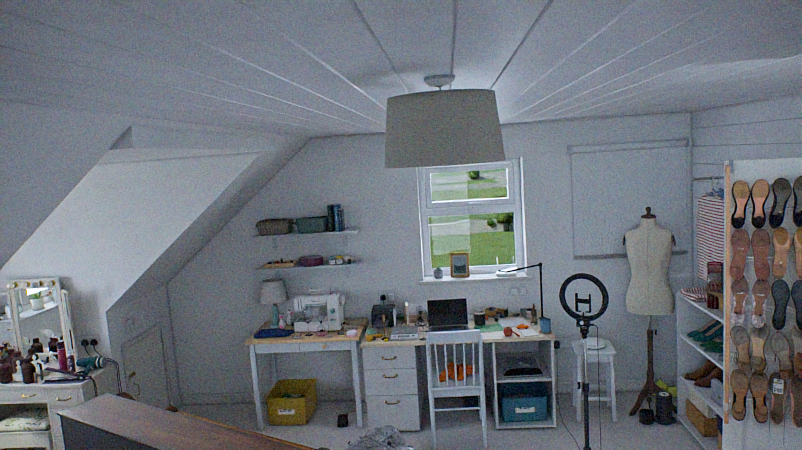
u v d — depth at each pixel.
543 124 4.761
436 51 1.209
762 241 2.776
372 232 4.982
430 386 4.177
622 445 4.072
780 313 2.789
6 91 1.324
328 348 4.583
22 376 3.892
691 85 2.359
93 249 4.192
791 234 2.842
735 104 3.916
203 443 2.342
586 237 4.823
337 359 5.147
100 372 4.062
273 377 5.133
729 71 1.923
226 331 5.196
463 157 1.475
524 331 4.404
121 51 0.992
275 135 3.943
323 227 4.825
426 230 5.110
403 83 1.737
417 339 4.404
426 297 5.015
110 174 4.112
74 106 1.696
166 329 5.138
